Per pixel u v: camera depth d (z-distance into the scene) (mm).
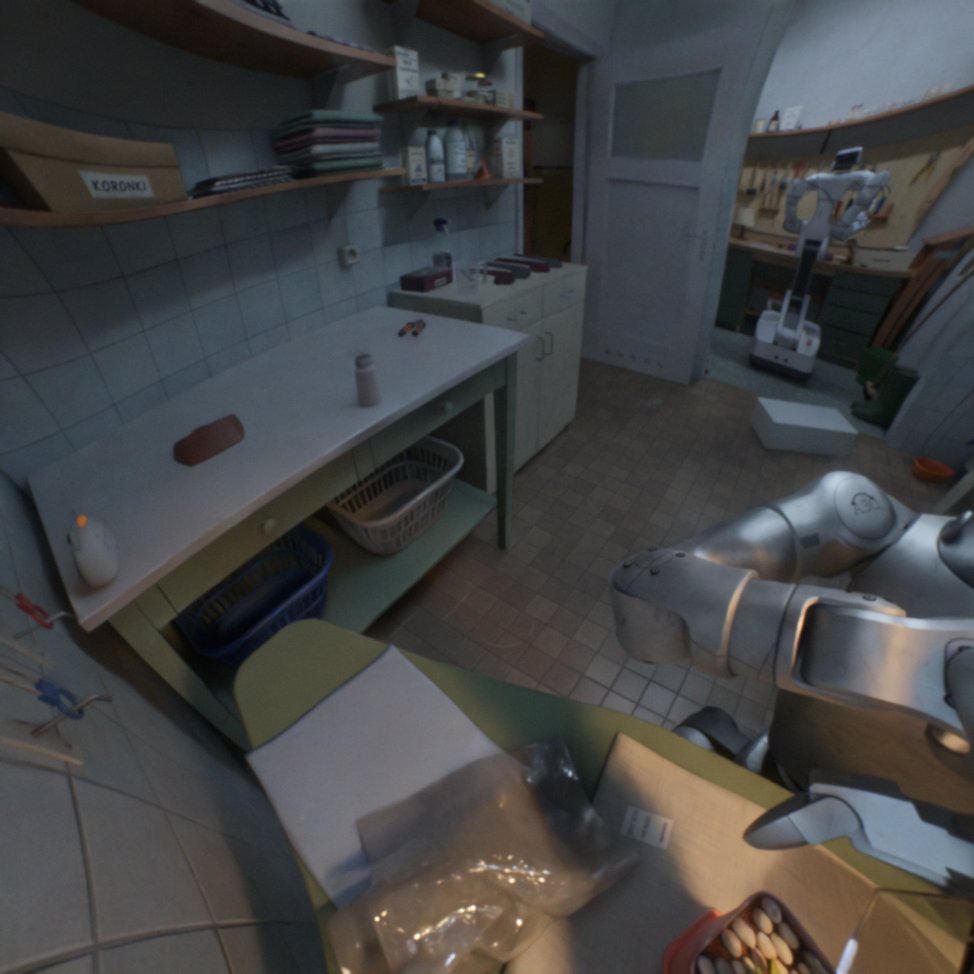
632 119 2127
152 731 604
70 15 730
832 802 171
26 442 852
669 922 262
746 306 3946
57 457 914
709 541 310
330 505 1381
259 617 1306
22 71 708
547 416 2157
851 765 302
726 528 310
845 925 260
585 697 1308
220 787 719
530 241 3192
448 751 382
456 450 1586
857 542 273
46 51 719
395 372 1118
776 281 3768
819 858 284
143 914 294
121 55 773
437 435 1944
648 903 271
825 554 300
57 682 420
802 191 2561
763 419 2352
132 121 804
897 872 281
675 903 269
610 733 389
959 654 150
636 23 1999
